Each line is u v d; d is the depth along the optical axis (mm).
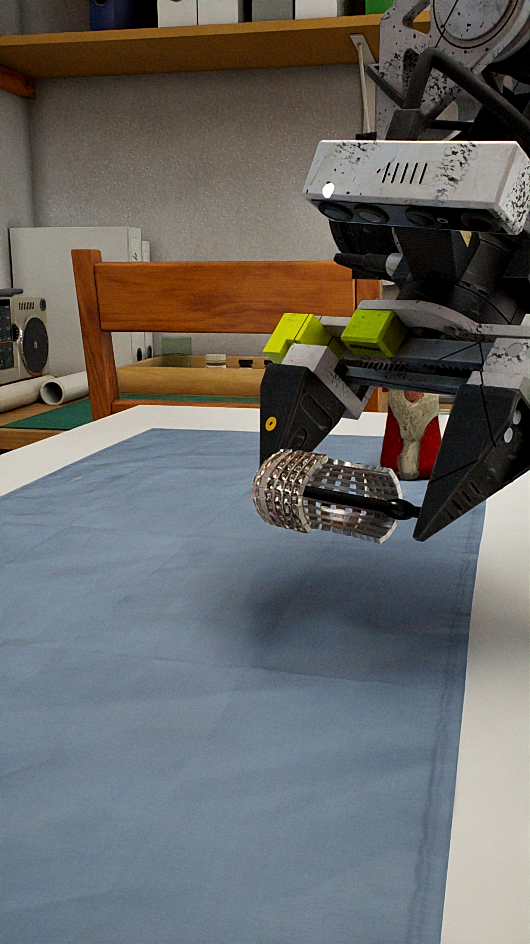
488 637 401
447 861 248
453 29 386
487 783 287
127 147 2122
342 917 227
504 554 519
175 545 533
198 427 952
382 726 321
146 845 253
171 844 254
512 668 370
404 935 221
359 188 359
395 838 258
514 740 313
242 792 280
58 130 2147
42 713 331
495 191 323
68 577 479
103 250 2031
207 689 349
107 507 620
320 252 2080
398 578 476
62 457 797
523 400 333
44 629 408
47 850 253
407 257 387
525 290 384
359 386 431
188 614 426
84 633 404
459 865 248
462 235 370
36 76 2104
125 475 721
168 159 2108
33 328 1943
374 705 336
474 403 339
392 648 387
